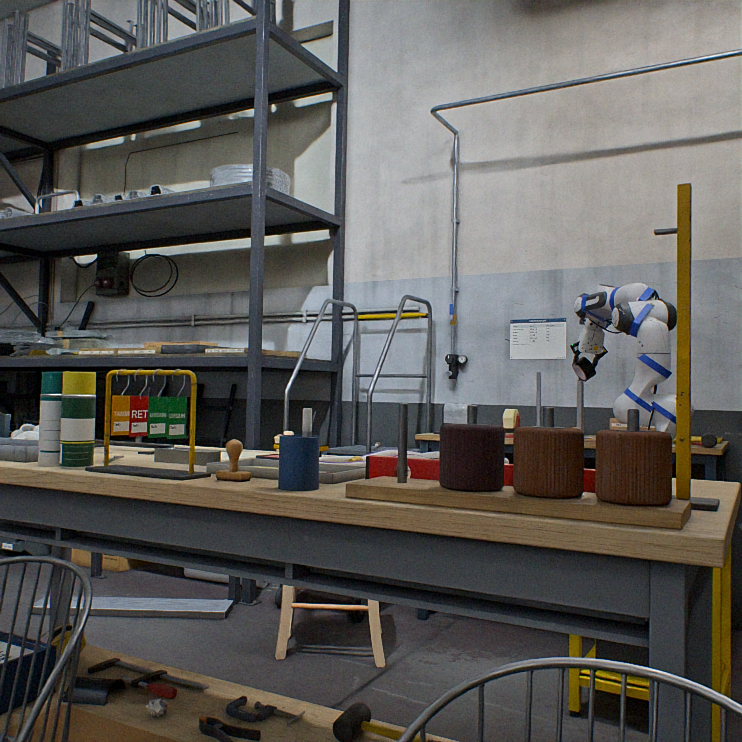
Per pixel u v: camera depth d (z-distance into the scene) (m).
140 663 2.117
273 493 1.199
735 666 2.853
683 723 0.937
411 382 4.125
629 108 3.615
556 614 1.099
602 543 0.947
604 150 3.665
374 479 1.222
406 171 4.193
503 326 3.880
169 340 5.014
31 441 1.812
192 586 3.868
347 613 3.445
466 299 3.986
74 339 4.780
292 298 4.538
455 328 4.010
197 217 4.380
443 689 2.577
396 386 4.169
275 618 3.348
